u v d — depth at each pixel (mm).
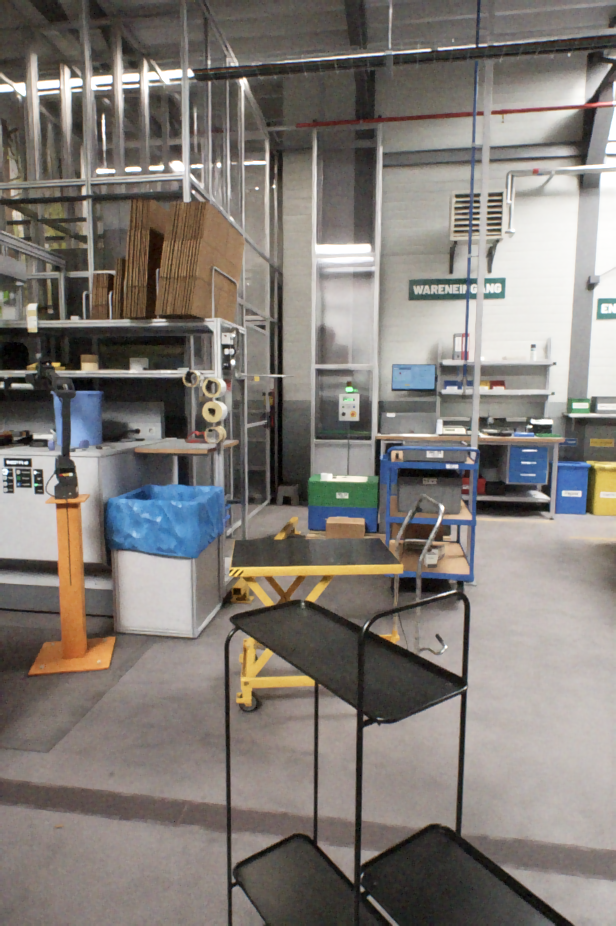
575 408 6562
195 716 2426
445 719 2413
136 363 4026
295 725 2364
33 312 3643
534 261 6646
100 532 3198
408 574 3726
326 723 2379
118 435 4107
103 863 1667
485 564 4612
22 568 3499
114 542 3162
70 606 2867
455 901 962
